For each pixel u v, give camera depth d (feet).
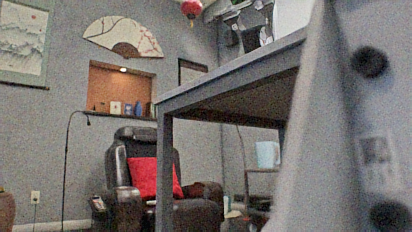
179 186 7.208
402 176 0.254
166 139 2.507
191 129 11.446
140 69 10.475
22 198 7.402
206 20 12.846
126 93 10.496
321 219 0.234
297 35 1.388
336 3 0.330
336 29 0.326
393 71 0.271
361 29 0.302
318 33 0.295
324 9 0.315
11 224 5.714
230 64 1.781
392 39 0.274
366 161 0.283
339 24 0.325
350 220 0.266
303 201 0.222
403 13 0.267
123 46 10.214
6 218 5.547
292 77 1.938
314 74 0.271
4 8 7.935
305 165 0.233
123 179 6.874
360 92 0.297
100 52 9.621
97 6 9.855
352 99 0.304
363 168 0.285
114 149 7.121
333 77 0.296
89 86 9.683
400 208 0.239
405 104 0.259
